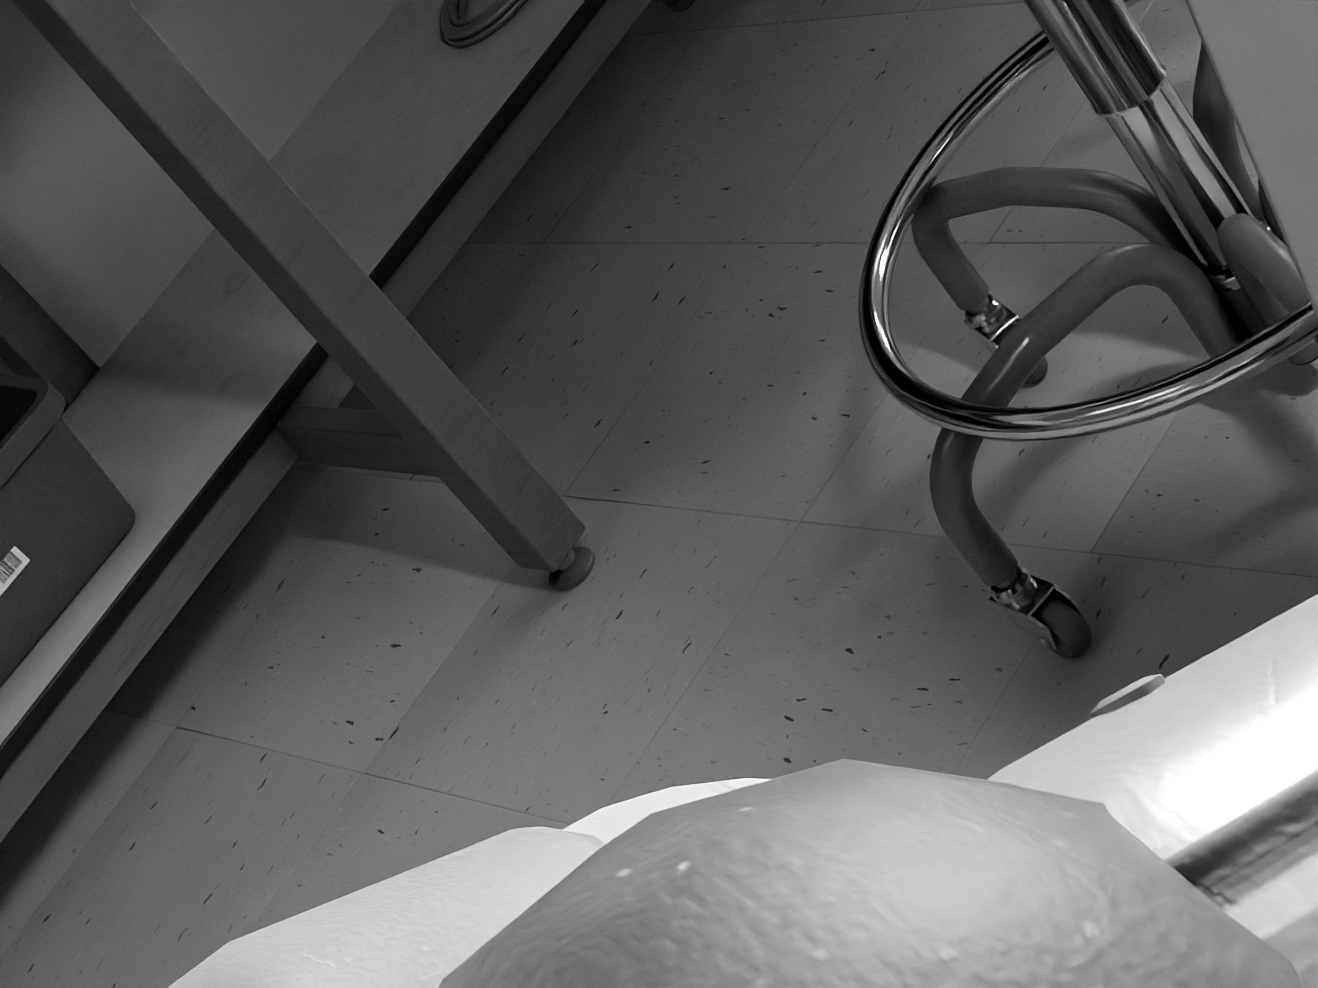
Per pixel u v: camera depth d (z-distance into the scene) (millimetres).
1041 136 2487
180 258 2967
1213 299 1998
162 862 2511
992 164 2502
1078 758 72
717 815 68
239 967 112
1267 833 67
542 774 2274
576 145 2994
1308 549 1943
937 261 2202
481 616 2483
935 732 2036
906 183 2131
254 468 2535
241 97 3000
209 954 2372
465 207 2661
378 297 2273
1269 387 2082
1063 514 2119
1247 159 2289
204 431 2564
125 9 2115
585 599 2408
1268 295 1968
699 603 2309
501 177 2685
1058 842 65
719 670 2233
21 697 2421
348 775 2434
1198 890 66
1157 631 1974
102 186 2905
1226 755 69
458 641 2478
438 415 2317
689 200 2773
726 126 2832
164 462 2568
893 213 2114
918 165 2139
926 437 2284
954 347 2346
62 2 2083
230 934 2374
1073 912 63
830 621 2194
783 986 61
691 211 2756
